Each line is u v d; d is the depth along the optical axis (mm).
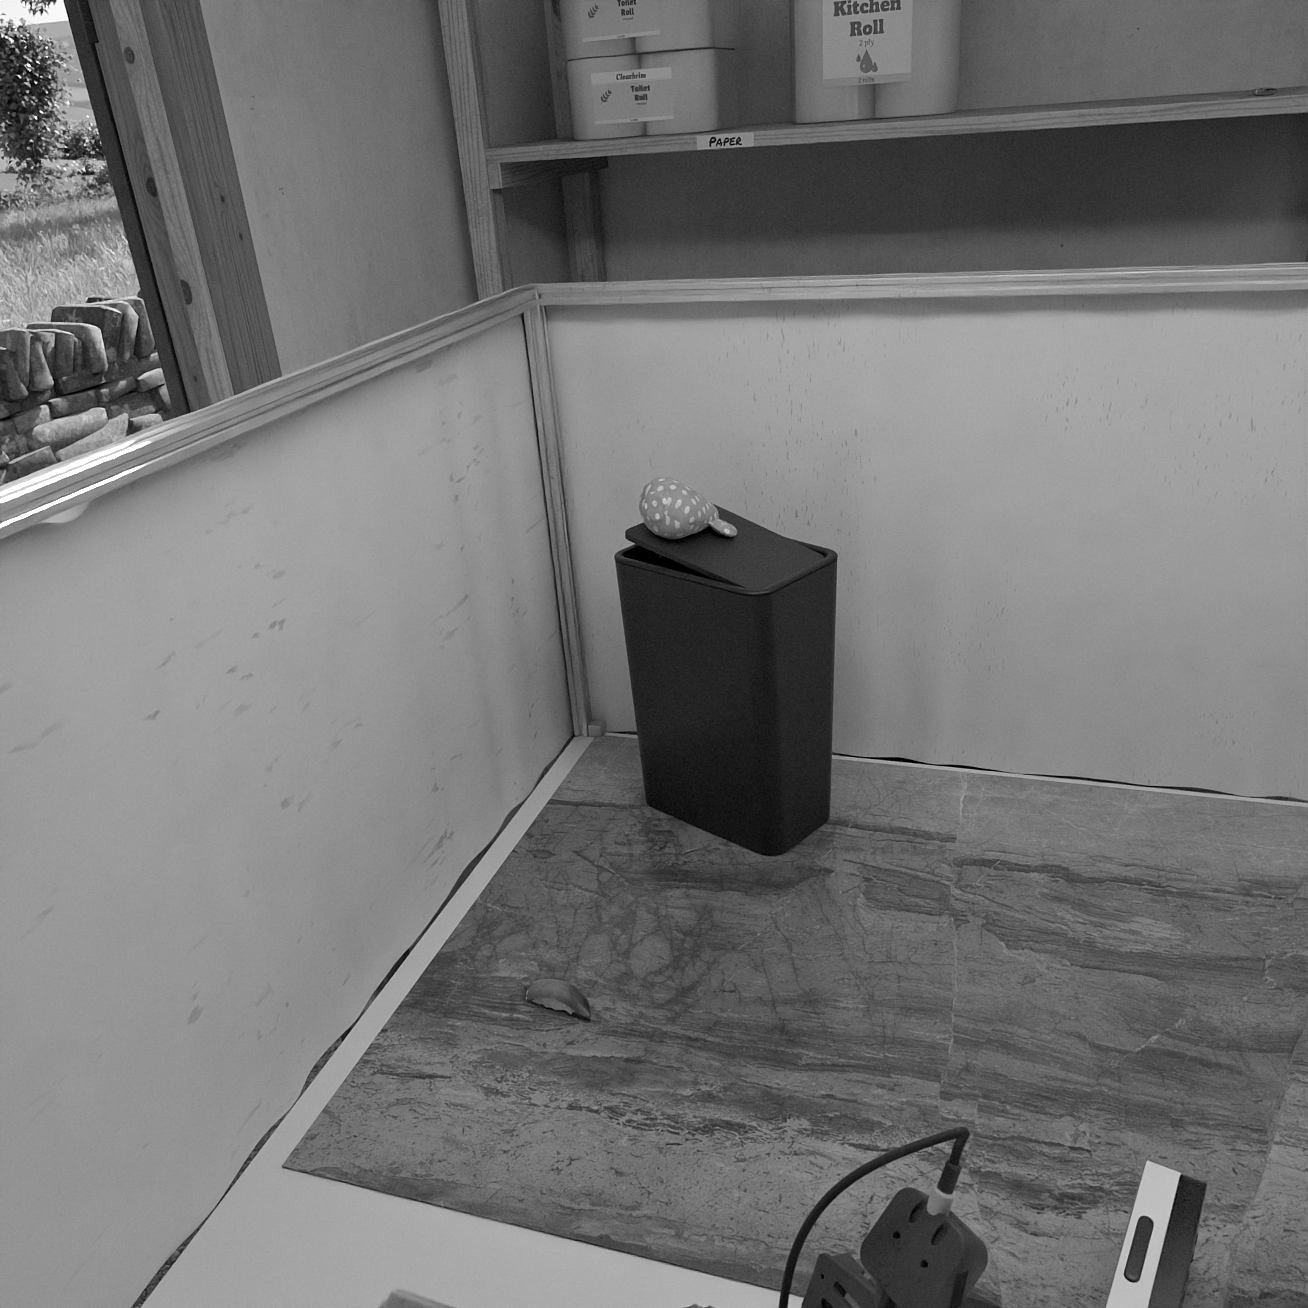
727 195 1851
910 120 1373
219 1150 896
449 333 1095
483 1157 916
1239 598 1203
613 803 1367
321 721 984
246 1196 901
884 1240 567
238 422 821
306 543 945
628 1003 1061
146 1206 829
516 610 1335
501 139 1724
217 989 883
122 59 1115
